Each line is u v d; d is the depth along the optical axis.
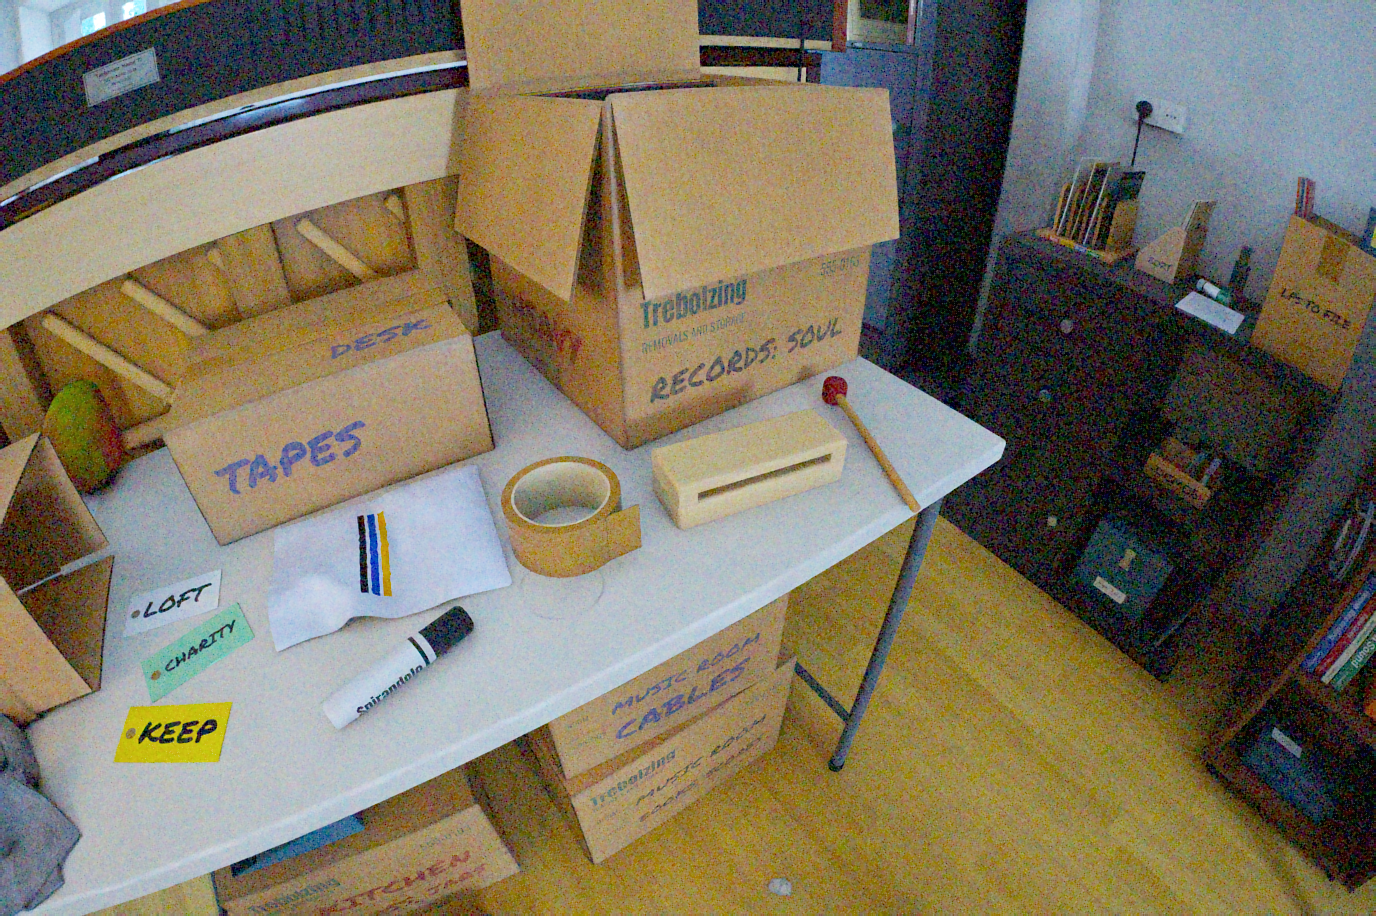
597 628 0.457
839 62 1.336
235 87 0.531
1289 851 0.757
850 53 1.298
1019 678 1.213
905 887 0.894
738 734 0.986
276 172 0.626
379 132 0.673
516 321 0.764
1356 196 0.717
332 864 0.670
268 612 0.443
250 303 0.687
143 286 0.621
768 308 0.641
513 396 0.721
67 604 0.443
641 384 0.593
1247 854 0.790
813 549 0.518
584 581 0.494
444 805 0.753
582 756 0.773
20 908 0.217
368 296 0.648
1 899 0.214
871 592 1.433
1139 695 1.137
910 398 0.707
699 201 0.497
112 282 0.600
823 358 0.738
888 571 1.483
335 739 0.375
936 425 0.662
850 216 0.597
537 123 0.518
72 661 0.393
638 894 0.912
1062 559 1.341
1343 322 0.652
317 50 0.562
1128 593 1.232
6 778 0.262
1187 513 1.035
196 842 0.301
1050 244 1.166
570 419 0.679
